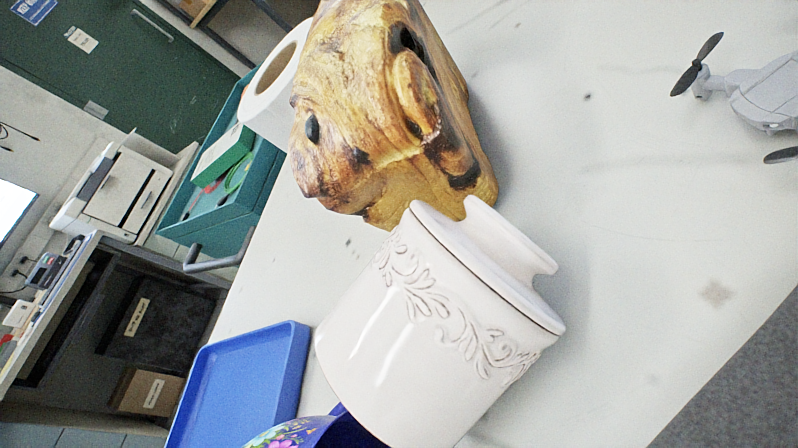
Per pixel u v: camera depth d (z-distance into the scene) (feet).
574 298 0.724
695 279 0.617
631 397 0.598
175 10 8.959
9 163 6.611
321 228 1.432
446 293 0.532
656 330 0.618
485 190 0.883
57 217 6.077
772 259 0.568
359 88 0.736
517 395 0.707
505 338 0.539
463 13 1.511
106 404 6.920
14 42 6.889
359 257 1.202
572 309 0.717
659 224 0.690
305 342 1.136
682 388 0.564
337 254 1.287
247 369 1.288
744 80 0.636
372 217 0.883
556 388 0.671
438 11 1.660
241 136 2.552
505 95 1.122
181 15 9.046
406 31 0.841
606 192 0.782
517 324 0.528
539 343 0.563
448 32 1.516
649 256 0.675
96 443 5.280
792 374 0.428
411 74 0.724
